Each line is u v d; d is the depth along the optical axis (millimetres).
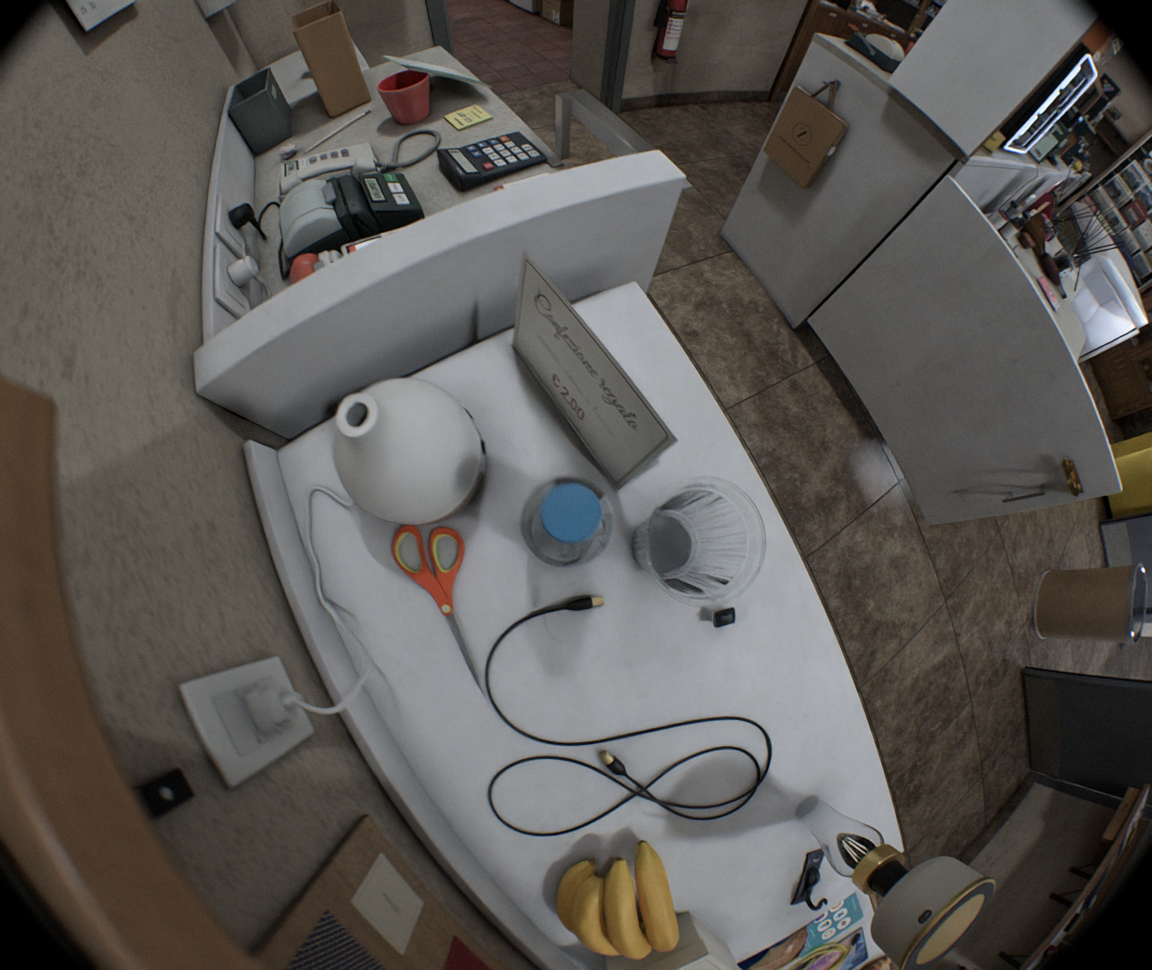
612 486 426
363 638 383
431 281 381
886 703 1171
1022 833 695
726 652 390
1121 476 1196
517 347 450
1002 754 1057
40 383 122
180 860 88
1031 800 820
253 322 330
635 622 396
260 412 408
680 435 440
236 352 323
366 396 264
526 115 1784
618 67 1490
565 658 386
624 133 441
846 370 1304
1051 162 692
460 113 615
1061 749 790
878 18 1234
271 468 398
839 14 1178
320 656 331
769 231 1326
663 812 346
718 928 296
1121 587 700
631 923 242
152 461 229
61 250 136
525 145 576
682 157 1726
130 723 117
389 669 377
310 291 338
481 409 440
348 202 462
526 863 327
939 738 1117
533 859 329
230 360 321
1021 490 753
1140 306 641
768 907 302
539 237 395
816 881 292
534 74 1921
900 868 175
